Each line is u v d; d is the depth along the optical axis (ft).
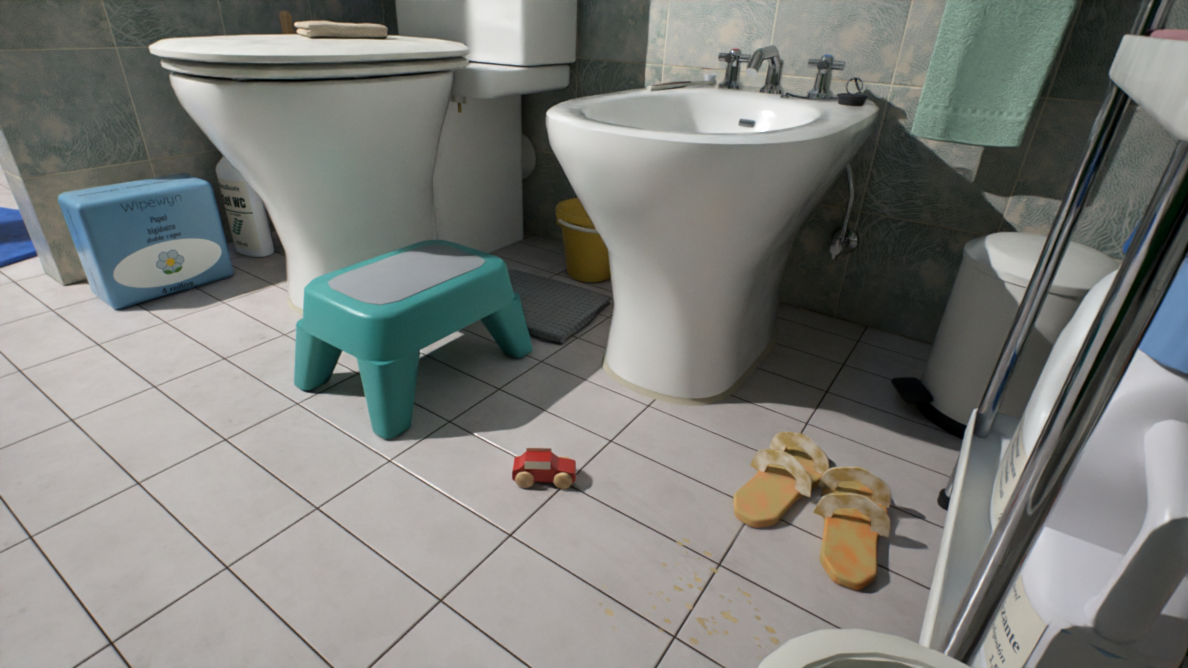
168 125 4.003
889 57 3.080
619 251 2.624
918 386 2.820
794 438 2.420
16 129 3.403
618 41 3.909
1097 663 1.106
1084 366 0.873
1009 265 2.378
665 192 2.120
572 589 1.927
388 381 2.483
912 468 2.498
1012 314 2.397
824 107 2.743
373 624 1.797
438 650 1.731
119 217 3.371
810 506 2.285
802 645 0.925
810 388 3.012
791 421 2.761
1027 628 1.198
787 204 2.302
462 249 3.110
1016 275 2.342
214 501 2.216
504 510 2.219
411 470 2.394
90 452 2.431
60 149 3.585
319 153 2.927
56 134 3.550
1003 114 2.692
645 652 1.745
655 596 1.913
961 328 2.592
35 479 2.288
